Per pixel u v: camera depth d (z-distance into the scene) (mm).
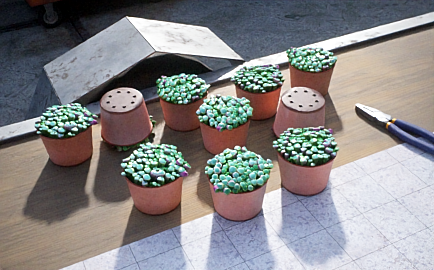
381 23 2676
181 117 1060
